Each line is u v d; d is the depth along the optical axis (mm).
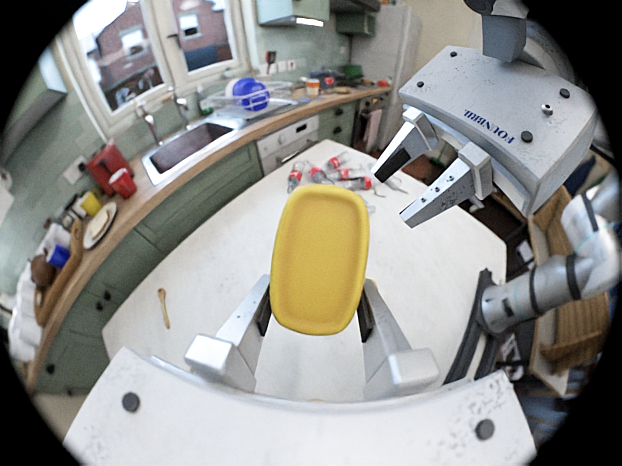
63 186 331
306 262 70
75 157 340
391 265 486
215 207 721
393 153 110
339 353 366
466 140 66
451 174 69
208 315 420
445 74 65
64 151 270
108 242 345
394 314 408
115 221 382
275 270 70
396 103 1552
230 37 657
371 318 66
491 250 483
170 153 704
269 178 718
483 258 468
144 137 633
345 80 1248
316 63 1165
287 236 71
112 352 307
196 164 503
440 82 69
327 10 556
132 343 344
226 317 419
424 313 398
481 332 303
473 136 58
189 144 763
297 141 877
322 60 1179
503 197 1345
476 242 509
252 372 58
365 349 66
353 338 384
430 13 624
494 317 289
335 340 384
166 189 458
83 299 308
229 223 593
